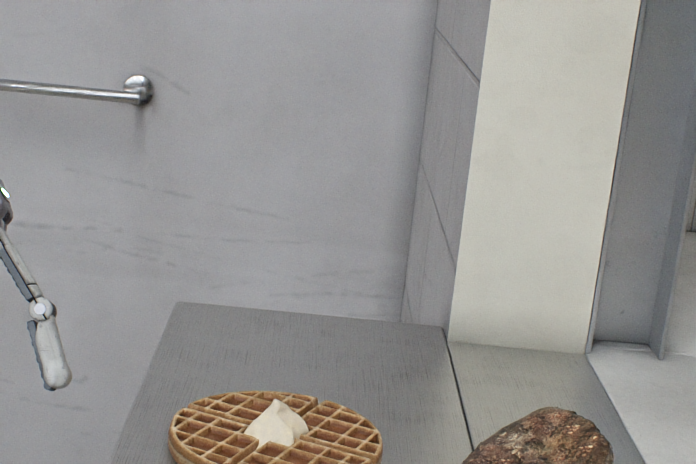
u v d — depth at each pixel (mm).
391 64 1933
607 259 1389
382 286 2023
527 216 1326
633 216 1377
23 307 2029
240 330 1323
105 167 1972
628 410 1212
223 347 1268
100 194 1983
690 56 1333
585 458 967
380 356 1289
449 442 1094
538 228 1329
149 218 1993
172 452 1006
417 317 1735
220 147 1965
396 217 1995
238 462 988
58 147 1963
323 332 1344
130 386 2065
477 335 1359
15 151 1965
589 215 1326
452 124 1522
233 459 980
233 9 1911
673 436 1160
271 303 2030
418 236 1844
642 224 1379
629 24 1276
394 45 1926
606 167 1313
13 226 1995
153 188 1981
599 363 1337
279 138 1962
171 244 2004
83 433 2085
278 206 1989
